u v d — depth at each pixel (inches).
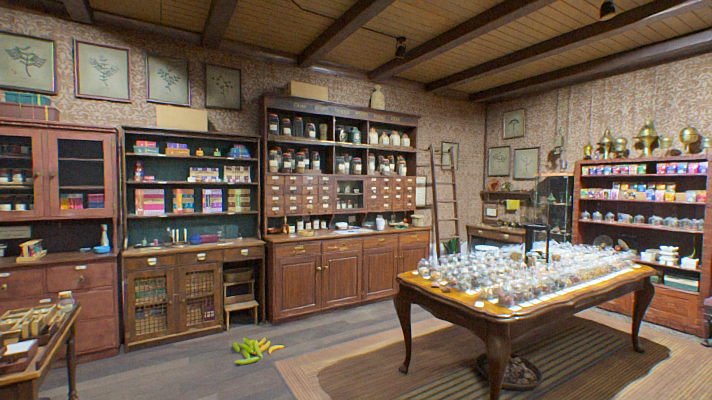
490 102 215.66
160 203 121.75
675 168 138.93
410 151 174.76
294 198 142.85
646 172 147.26
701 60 132.33
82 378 94.93
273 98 135.19
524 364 101.24
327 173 156.78
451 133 204.31
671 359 108.42
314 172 151.54
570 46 123.82
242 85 138.45
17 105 96.36
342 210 155.61
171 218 126.54
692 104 134.74
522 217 191.31
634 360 107.56
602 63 145.95
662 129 142.67
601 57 146.28
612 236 158.79
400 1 103.17
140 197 116.10
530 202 193.32
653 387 93.22
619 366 103.88
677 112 138.73
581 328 130.86
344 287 144.84
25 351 48.79
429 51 130.66
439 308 83.08
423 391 90.08
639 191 144.20
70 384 70.59
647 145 141.96
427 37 128.28
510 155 204.70
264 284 131.76
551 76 165.00
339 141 153.96
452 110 203.76
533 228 102.34
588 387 92.91
